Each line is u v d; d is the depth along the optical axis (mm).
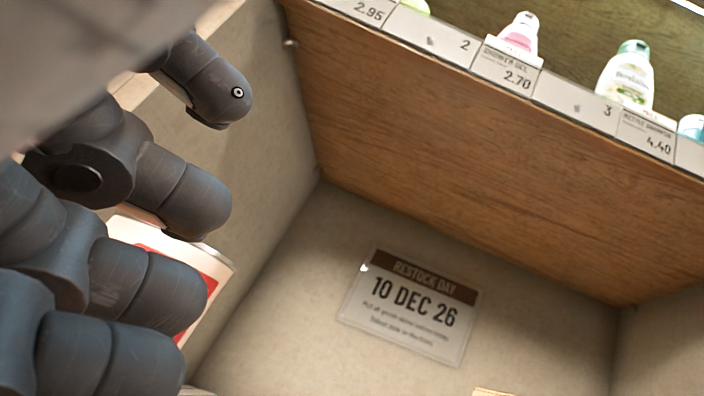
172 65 110
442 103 441
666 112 729
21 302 64
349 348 623
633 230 522
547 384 672
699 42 604
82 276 83
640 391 609
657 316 646
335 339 624
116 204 102
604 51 669
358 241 696
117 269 89
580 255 630
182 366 82
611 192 472
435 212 677
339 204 716
